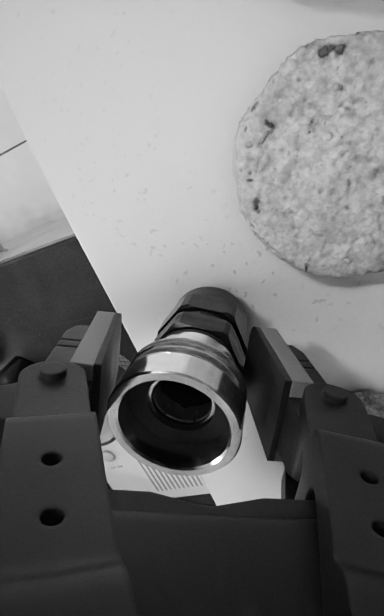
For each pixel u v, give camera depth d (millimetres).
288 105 107
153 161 133
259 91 116
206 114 122
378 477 51
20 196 974
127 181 138
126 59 119
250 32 109
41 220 994
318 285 141
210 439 115
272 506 54
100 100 127
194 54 115
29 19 119
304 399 79
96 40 118
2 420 69
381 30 102
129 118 128
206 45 113
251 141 113
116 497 52
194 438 116
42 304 425
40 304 426
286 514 53
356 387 158
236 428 98
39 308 429
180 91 121
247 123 111
